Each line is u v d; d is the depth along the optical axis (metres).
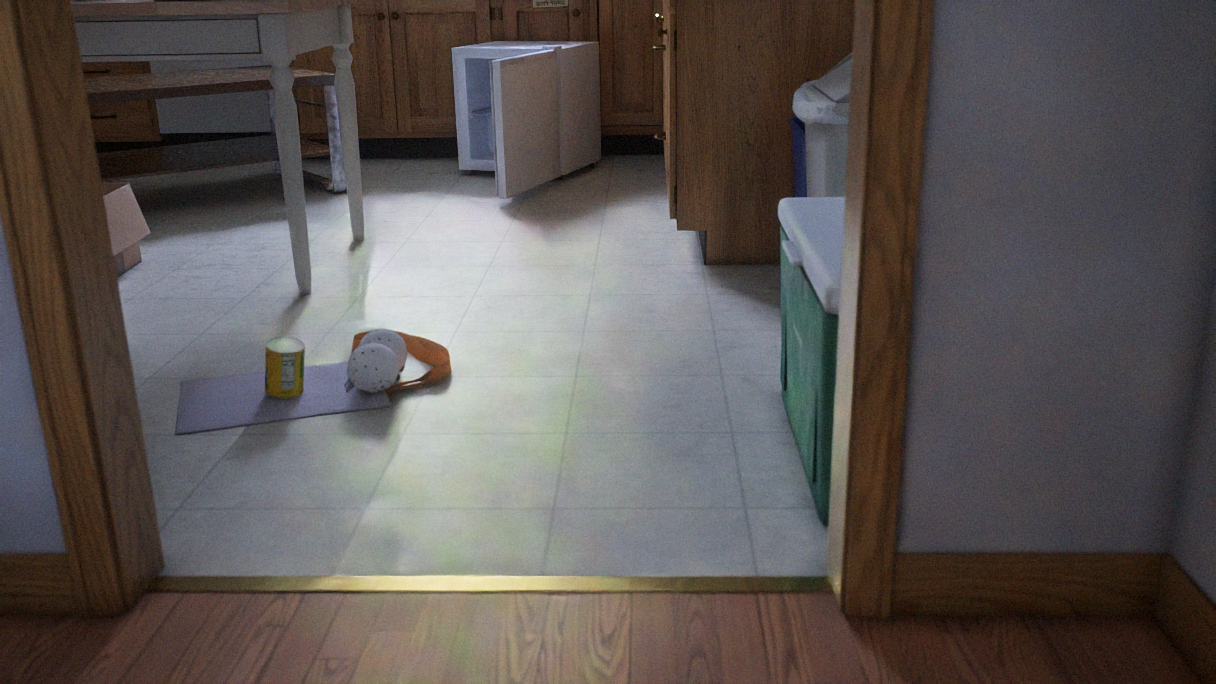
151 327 2.775
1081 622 1.485
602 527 1.758
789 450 2.018
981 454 1.437
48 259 1.378
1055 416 1.417
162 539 1.747
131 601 1.558
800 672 1.393
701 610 1.529
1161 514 1.457
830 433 1.681
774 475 1.922
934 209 1.337
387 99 4.933
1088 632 1.463
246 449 2.066
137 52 2.838
